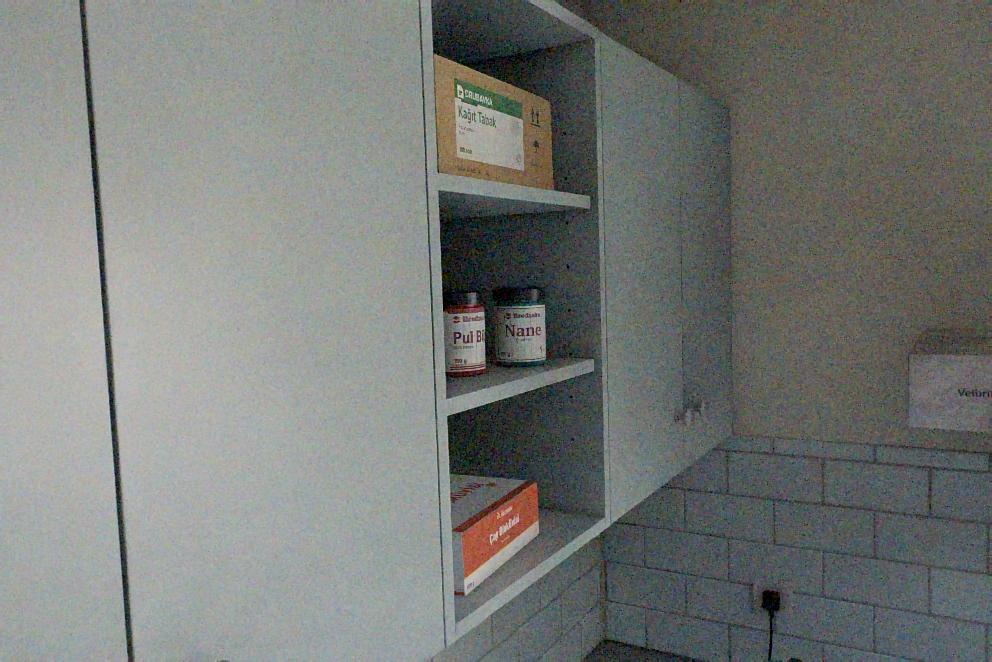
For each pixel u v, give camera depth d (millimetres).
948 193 1573
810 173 1696
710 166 1636
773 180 1735
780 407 1769
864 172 1644
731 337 1799
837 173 1670
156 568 531
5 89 445
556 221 1186
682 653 1931
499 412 1265
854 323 1679
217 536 574
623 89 1226
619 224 1219
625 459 1254
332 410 676
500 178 991
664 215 1397
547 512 1220
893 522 1670
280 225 622
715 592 1876
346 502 693
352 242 695
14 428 451
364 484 713
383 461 736
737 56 1750
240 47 586
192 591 556
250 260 597
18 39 451
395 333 748
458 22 1035
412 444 774
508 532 1024
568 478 1214
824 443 1725
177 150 541
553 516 1199
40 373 464
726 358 1764
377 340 726
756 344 1783
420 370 783
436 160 802
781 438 1770
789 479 1768
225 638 582
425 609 796
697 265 1569
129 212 511
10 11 447
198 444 559
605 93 1166
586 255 1167
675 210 1448
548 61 1170
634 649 1979
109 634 503
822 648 1767
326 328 668
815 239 1702
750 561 1828
